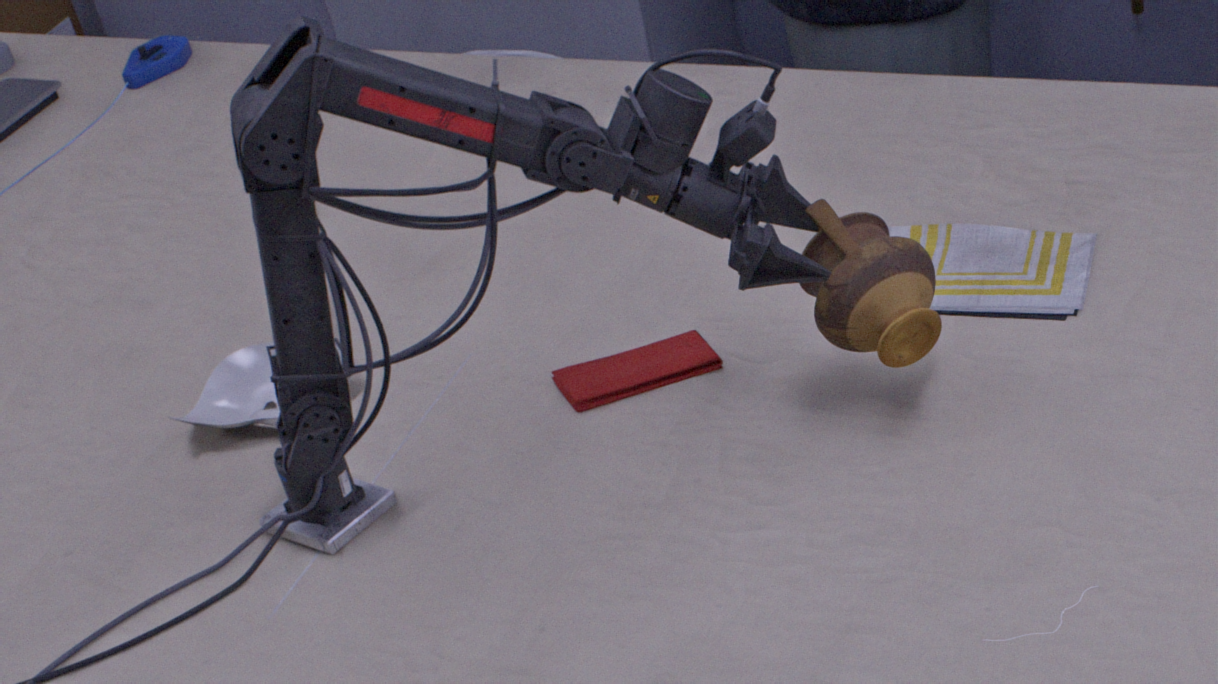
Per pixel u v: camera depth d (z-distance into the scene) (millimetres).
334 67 1668
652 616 1789
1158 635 1714
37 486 2023
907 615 1761
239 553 1911
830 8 3698
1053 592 1768
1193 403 1968
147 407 2118
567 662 1751
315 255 1756
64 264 2367
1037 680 1684
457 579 1852
